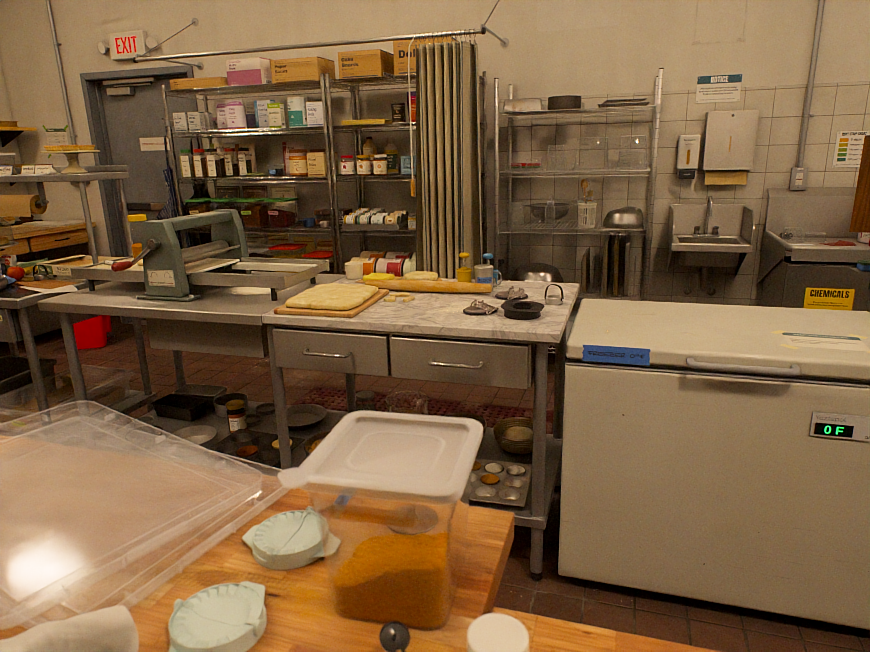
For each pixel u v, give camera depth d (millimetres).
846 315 2023
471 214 3609
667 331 1905
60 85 5004
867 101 3425
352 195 4500
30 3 4879
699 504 1838
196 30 4516
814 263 3202
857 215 2089
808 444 1699
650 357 1759
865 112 3442
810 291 3204
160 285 2332
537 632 710
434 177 3551
